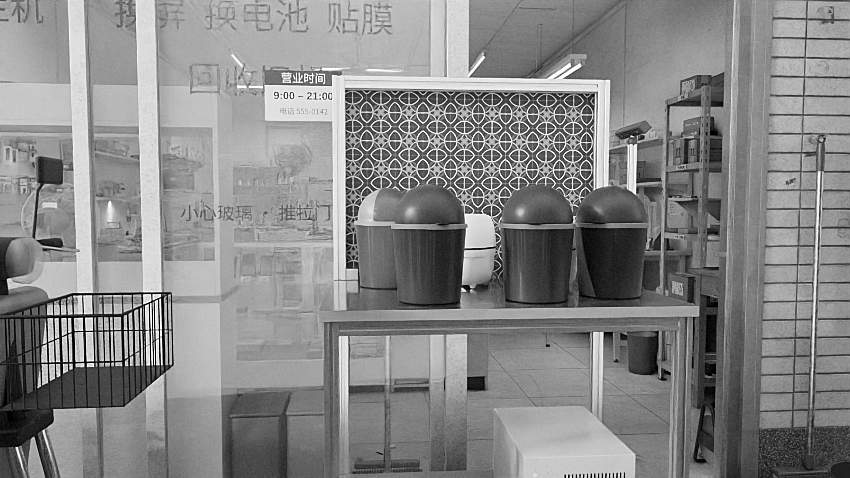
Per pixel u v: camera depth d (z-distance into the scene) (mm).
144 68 1998
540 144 2050
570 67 5484
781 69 2107
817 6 2107
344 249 1977
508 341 5031
